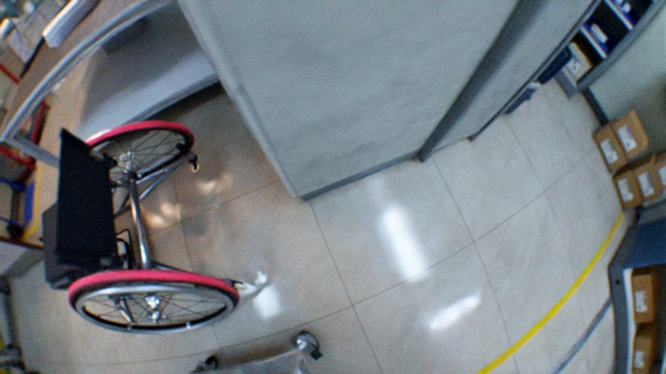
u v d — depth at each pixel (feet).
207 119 3.731
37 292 2.583
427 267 2.987
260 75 1.023
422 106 1.989
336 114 1.610
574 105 3.938
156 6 1.745
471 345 2.606
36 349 2.024
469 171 3.394
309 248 3.093
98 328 2.571
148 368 2.453
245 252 3.077
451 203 3.247
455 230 3.128
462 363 2.528
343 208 3.250
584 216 3.094
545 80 2.651
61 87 4.576
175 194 3.333
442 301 2.836
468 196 3.274
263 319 2.806
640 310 1.610
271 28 0.810
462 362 2.533
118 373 2.334
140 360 2.483
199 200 3.301
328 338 2.731
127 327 2.046
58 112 4.184
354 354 2.656
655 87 1.595
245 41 0.816
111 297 2.346
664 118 1.574
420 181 3.353
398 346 2.672
